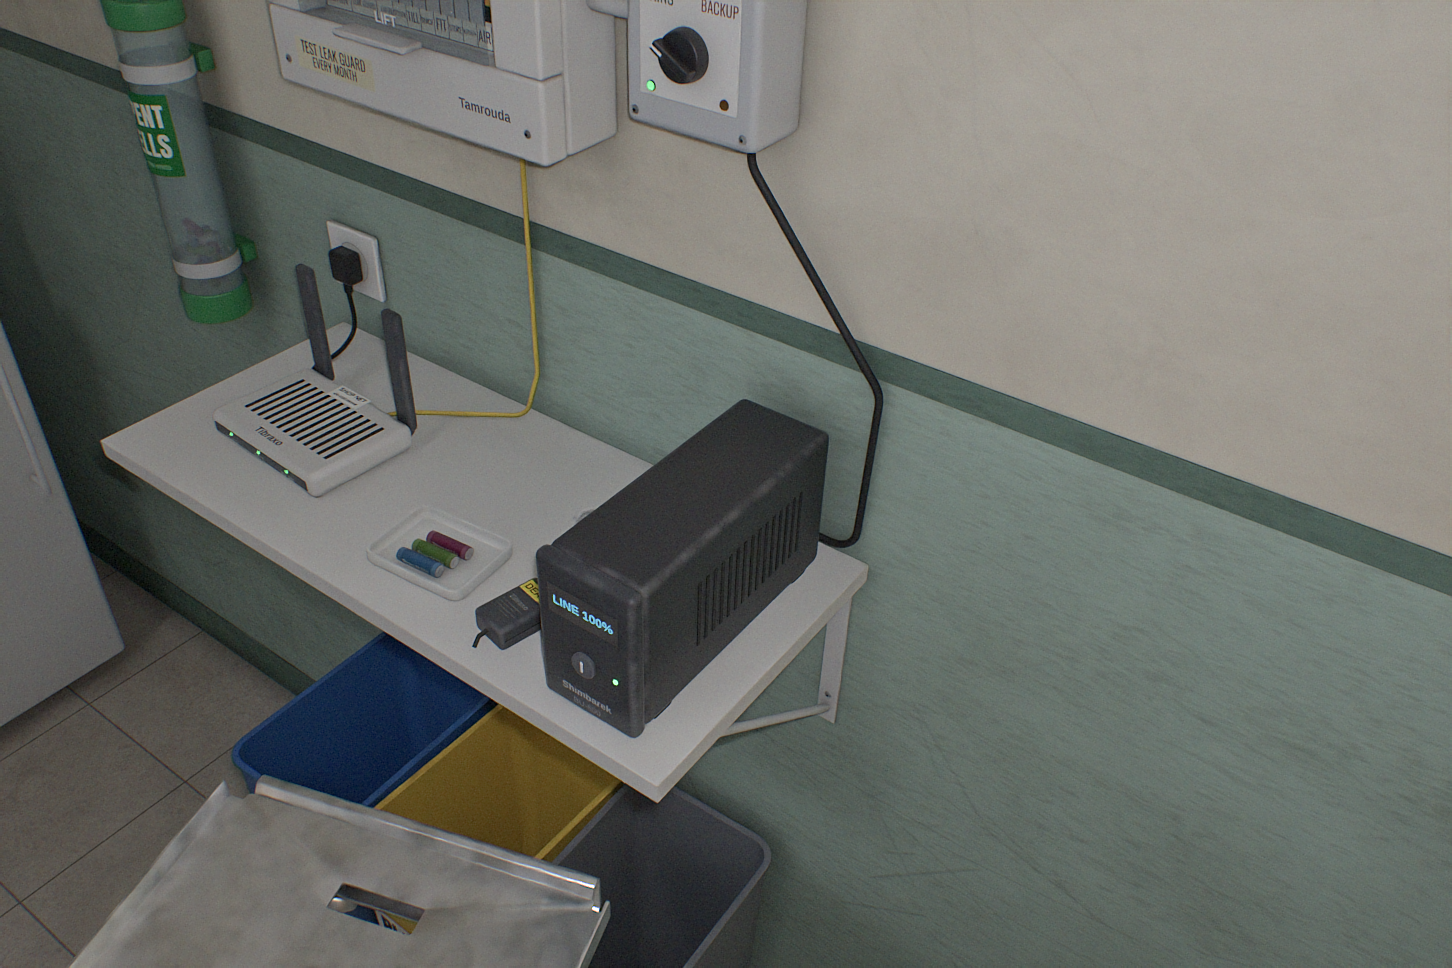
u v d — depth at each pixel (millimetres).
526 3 947
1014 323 937
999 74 847
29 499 1989
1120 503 958
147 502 2228
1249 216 791
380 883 899
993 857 1263
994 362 966
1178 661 998
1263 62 742
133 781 2075
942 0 846
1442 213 723
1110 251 861
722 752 1476
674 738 979
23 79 1719
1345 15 704
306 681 2178
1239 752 1006
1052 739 1128
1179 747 1042
